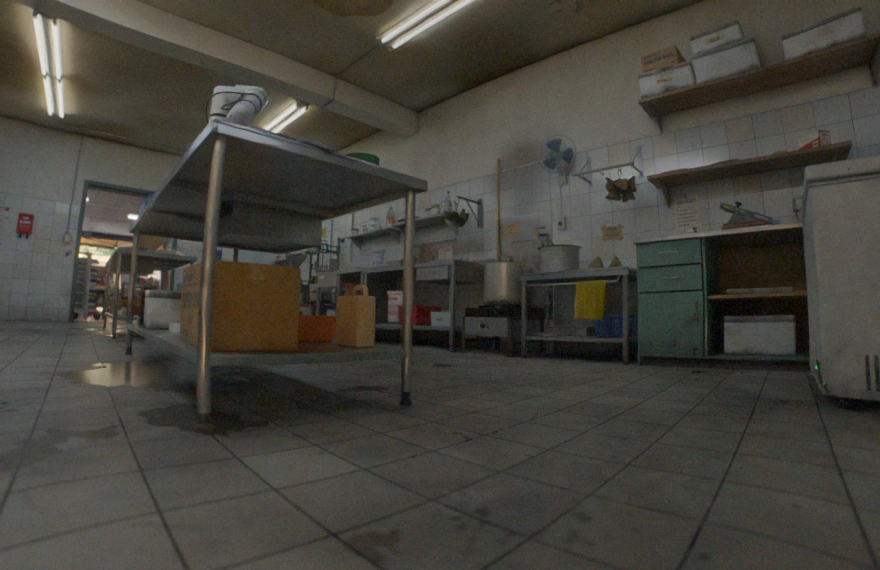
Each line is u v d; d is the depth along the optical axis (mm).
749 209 2644
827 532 484
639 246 2678
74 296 5286
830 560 426
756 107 2623
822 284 1185
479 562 484
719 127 2815
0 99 4315
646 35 3252
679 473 748
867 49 2039
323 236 6711
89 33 3282
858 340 1102
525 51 3903
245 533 517
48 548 422
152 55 3718
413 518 610
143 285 7781
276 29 3525
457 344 4514
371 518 603
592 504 646
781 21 2506
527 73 4152
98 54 3599
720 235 2311
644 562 457
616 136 3432
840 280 1149
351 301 1530
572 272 3053
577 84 3730
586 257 3562
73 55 3578
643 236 3215
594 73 3608
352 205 1905
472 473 816
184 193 1667
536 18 3386
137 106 4742
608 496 673
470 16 3412
